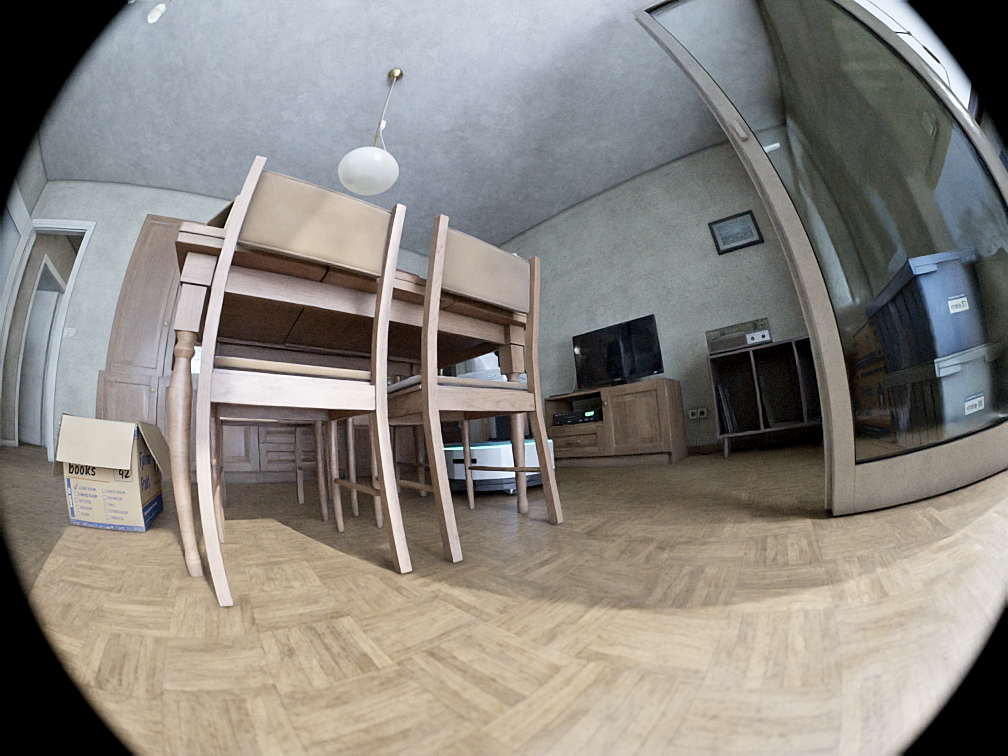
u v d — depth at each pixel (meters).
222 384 0.440
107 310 1.136
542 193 2.928
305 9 0.731
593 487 1.505
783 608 0.270
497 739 0.171
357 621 0.381
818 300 0.530
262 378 0.505
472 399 0.866
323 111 1.576
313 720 0.152
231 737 0.075
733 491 0.954
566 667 0.284
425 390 0.775
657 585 0.459
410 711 0.203
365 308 0.823
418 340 1.319
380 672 0.265
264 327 0.945
